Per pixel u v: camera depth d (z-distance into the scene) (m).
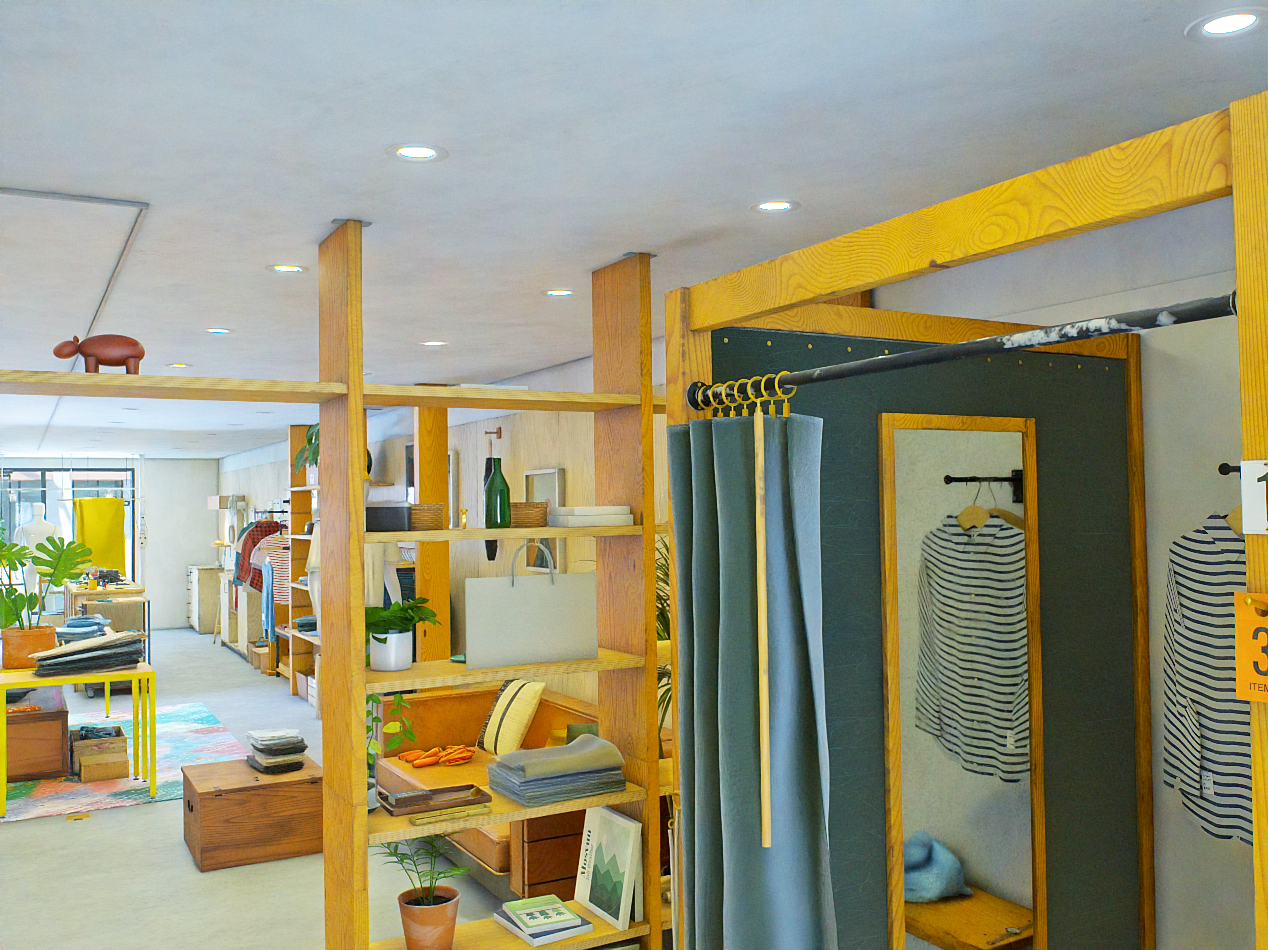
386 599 7.069
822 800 1.887
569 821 4.147
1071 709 2.758
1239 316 1.198
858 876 2.395
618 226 3.059
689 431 2.112
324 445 3.133
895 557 2.453
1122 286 2.982
